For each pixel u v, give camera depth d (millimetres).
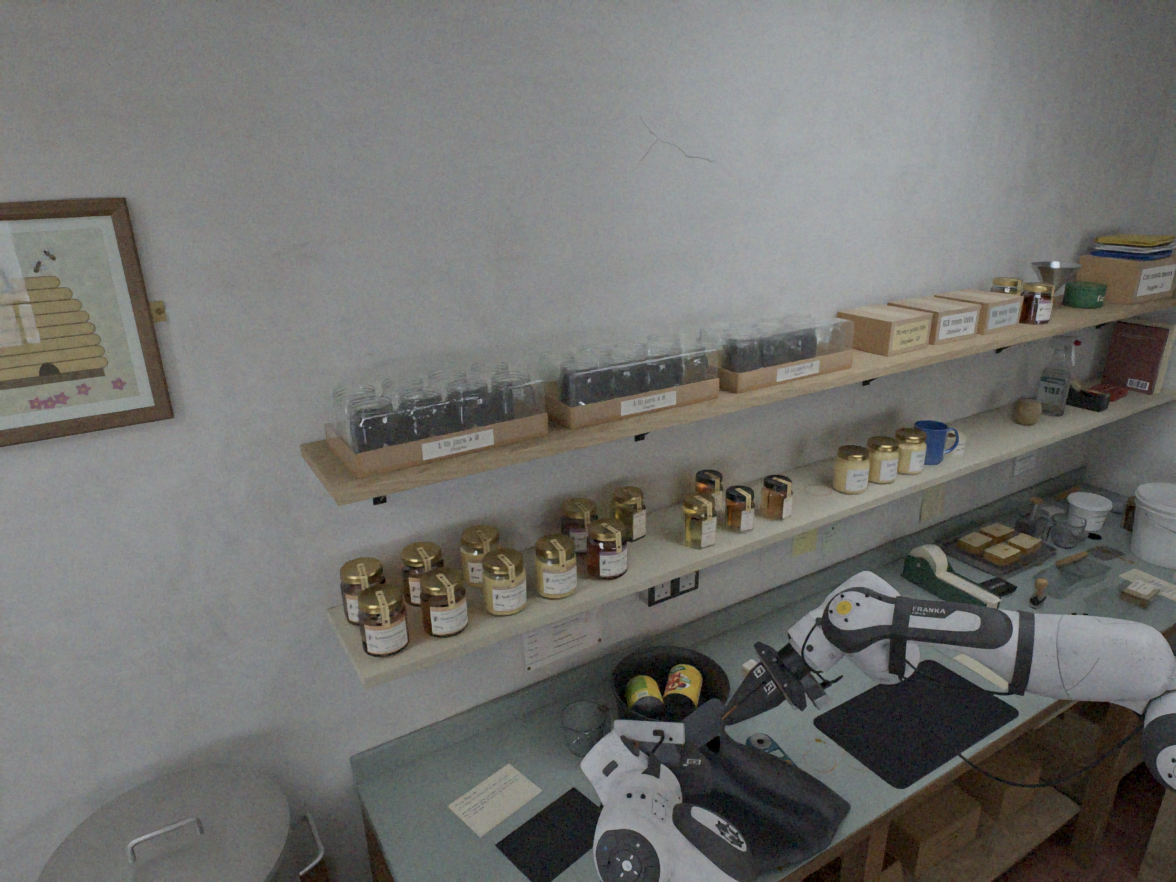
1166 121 2377
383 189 1230
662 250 1548
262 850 1132
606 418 1344
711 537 1569
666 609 1870
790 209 1694
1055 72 2036
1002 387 2364
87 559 1165
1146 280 2213
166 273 1107
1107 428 2704
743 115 1554
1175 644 2658
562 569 1381
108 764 1274
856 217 1808
